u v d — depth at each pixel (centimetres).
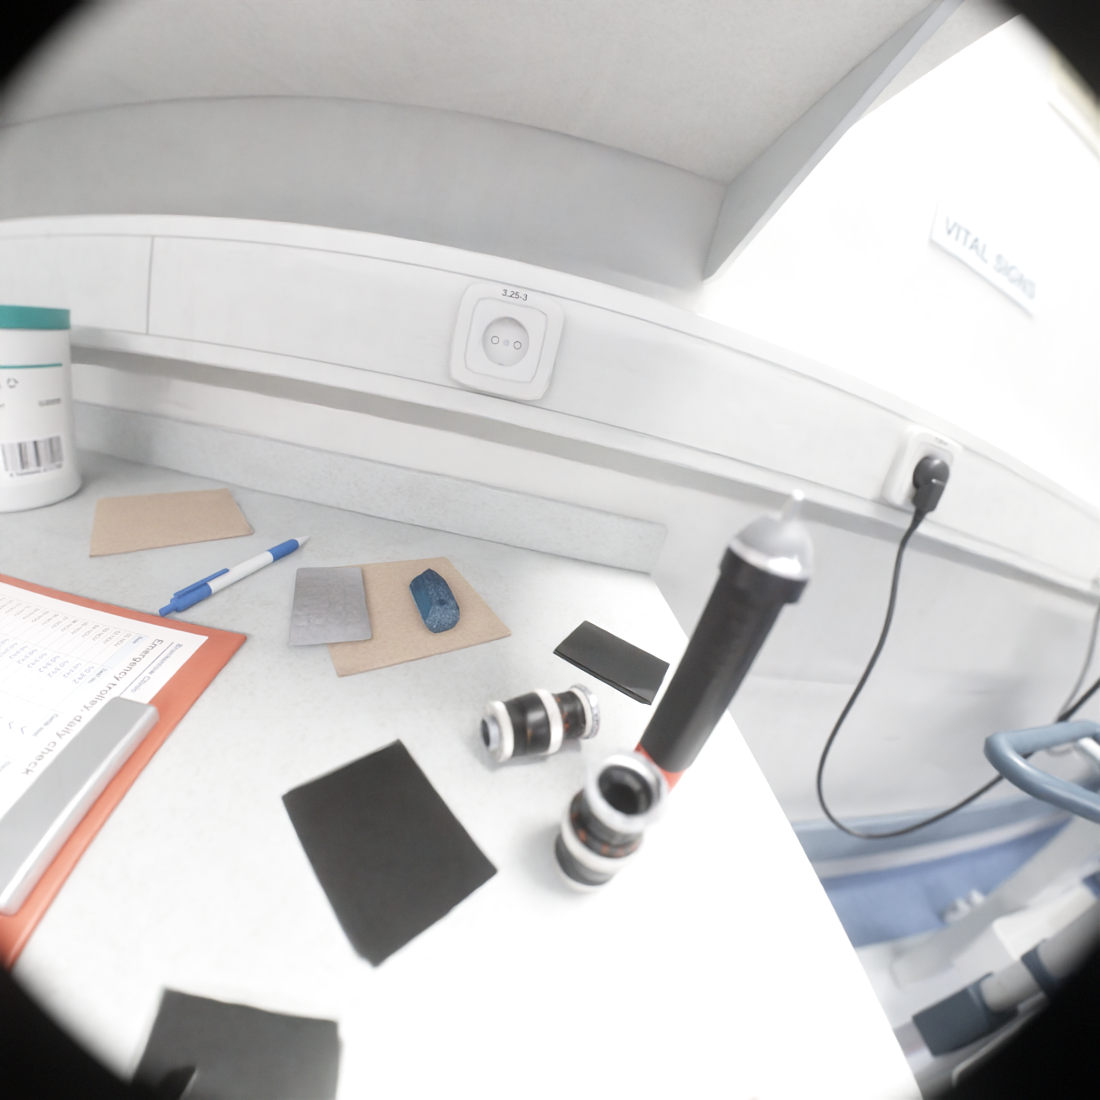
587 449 39.9
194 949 7.6
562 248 33.2
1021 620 50.7
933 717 57.7
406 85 25.1
